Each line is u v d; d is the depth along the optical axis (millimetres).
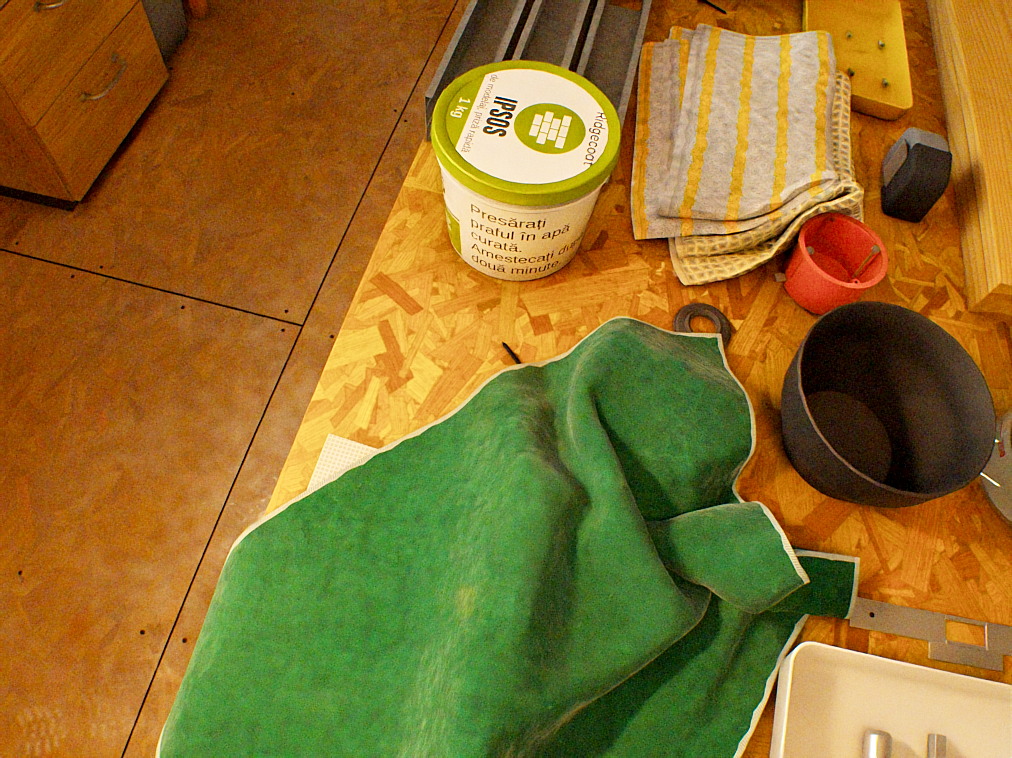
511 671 374
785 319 553
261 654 412
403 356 515
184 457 1295
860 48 719
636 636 408
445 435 483
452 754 354
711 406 471
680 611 409
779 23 731
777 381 527
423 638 414
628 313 545
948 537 478
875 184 629
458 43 631
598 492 433
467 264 556
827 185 528
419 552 443
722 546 426
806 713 418
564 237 511
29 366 1356
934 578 464
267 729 394
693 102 622
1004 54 674
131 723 1083
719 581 421
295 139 1670
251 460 1301
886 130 665
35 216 1524
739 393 483
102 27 1389
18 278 1447
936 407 476
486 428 471
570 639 403
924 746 411
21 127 1293
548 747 390
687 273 557
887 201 602
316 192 1598
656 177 597
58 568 1184
